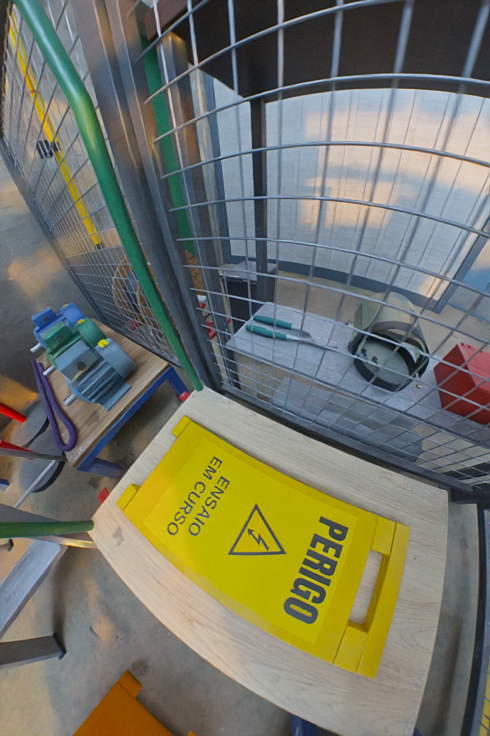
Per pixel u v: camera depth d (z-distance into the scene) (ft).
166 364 1.888
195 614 0.565
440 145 1.623
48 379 1.777
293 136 2.734
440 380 1.127
